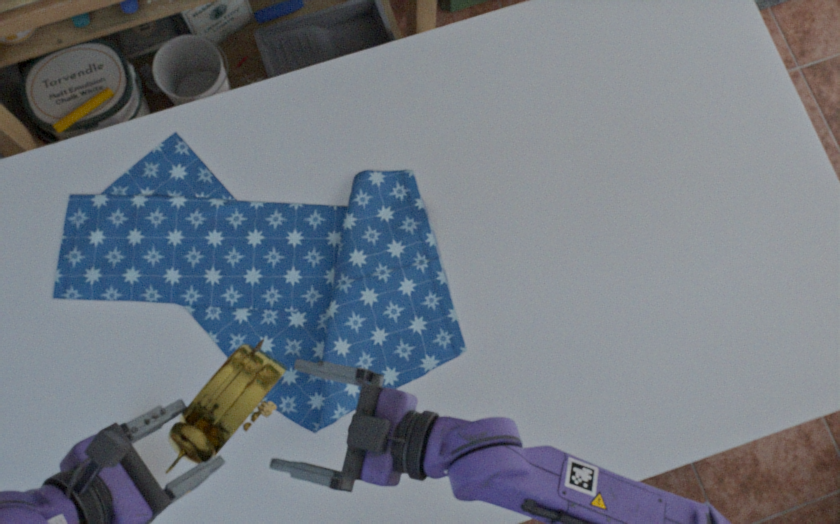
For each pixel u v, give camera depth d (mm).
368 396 890
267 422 1289
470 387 1304
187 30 2008
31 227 1356
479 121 1404
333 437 1285
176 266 1339
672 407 1300
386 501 1264
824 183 1385
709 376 1311
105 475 805
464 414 1294
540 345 1320
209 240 1349
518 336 1323
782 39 2263
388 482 868
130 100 1858
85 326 1320
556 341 1321
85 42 1868
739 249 1358
